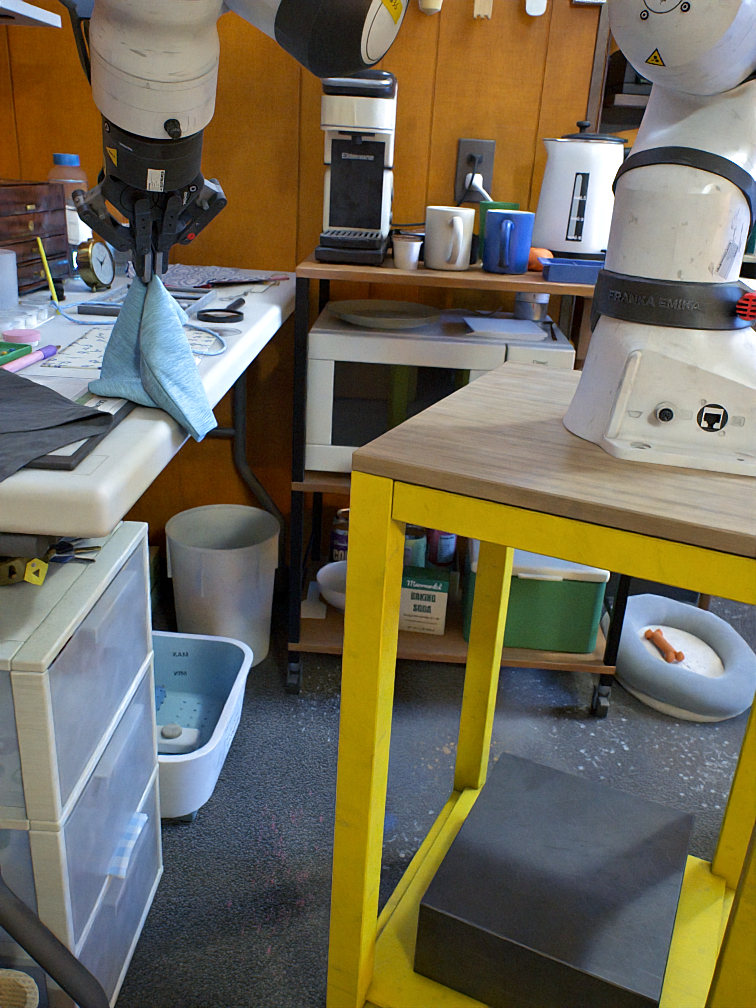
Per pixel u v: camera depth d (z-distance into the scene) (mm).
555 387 928
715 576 600
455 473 660
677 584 613
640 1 583
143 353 788
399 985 928
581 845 994
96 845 1016
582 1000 853
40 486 622
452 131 1651
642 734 1610
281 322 1397
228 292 1461
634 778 1493
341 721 786
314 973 1106
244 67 1626
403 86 1626
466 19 1582
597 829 1019
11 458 645
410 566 1673
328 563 1805
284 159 1682
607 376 734
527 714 1647
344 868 844
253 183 1701
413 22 1587
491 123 1643
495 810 1039
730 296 700
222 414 1877
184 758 1252
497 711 1651
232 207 1719
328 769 1469
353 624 745
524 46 1594
